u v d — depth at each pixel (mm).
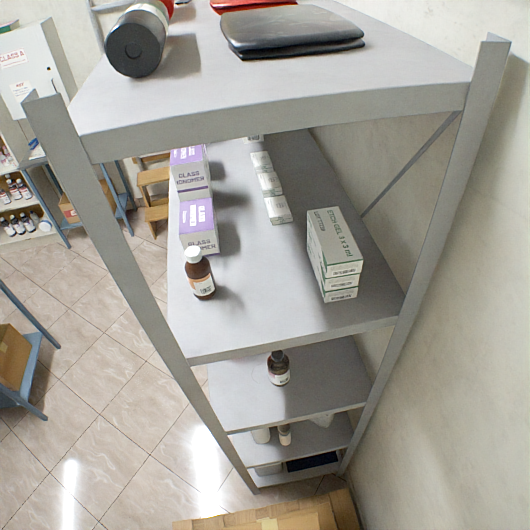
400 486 886
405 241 649
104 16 2103
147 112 308
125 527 1500
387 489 1006
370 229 812
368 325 611
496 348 436
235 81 345
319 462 1551
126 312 2405
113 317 2382
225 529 979
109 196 2767
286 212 785
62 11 2016
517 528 411
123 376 2069
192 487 1626
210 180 936
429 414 662
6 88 2057
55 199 2917
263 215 821
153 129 301
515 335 396
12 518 1508
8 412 1922
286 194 871
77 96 365
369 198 782
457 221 478
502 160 368
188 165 740
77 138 289
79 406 1944
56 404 1956
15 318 2427
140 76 380
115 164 2896
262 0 606
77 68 2299
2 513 1522
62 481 1650
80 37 2159
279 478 1516
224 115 305
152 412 1906
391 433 902
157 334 512
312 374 962
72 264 2779
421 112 335
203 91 332
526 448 392
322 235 608
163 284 2560
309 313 625
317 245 616
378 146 683
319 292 656
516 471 413
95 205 340
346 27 394
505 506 439
